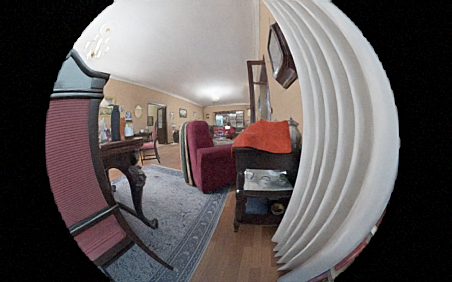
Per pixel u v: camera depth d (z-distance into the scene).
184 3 0.443
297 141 0.416
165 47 1.544
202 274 0.237
